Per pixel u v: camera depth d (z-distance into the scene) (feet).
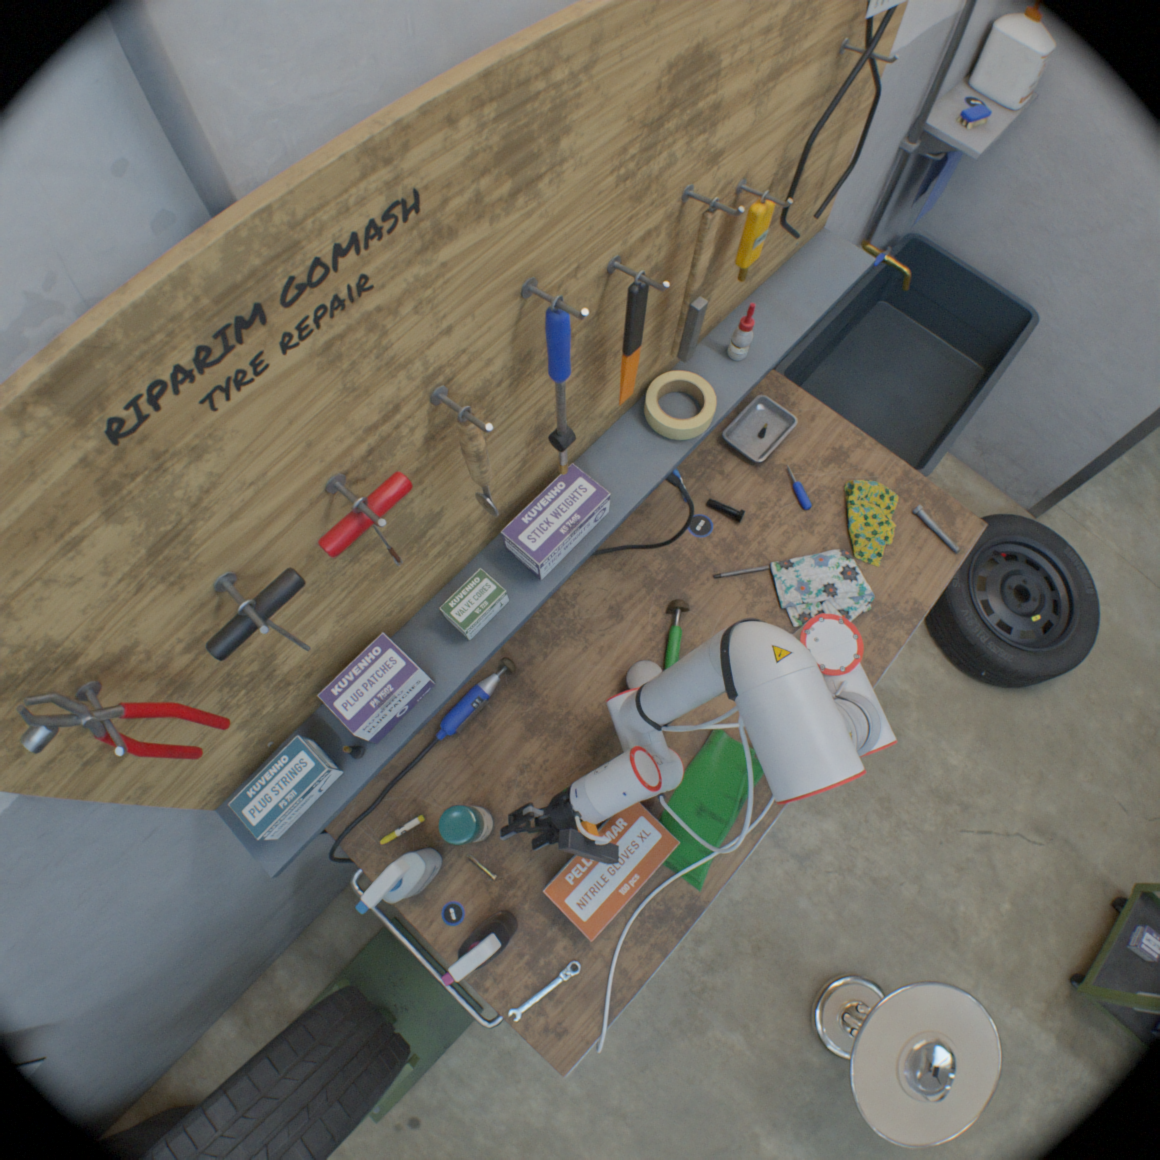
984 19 4.008
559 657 4.461
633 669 4.258
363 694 2.553
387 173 1.320
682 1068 5.974
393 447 2.012
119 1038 4.055
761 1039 6.060
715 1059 6.000
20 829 1.938
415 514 2.391
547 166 1.685
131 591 1.527
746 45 1.956
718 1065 5.979
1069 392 6.564
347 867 6.055
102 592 1.451
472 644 2.948
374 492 1.906
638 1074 5.959
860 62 2.394
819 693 2.536
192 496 1.497
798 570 4.588
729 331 3.591
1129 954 5.841
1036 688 7.311
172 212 1.168
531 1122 5.797
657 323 2.944
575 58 1.478
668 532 4.800
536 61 1.398
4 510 1.117
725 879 3.950
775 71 2.202
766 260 3.499
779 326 3.606
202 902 3.686
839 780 2.394
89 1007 3.296
